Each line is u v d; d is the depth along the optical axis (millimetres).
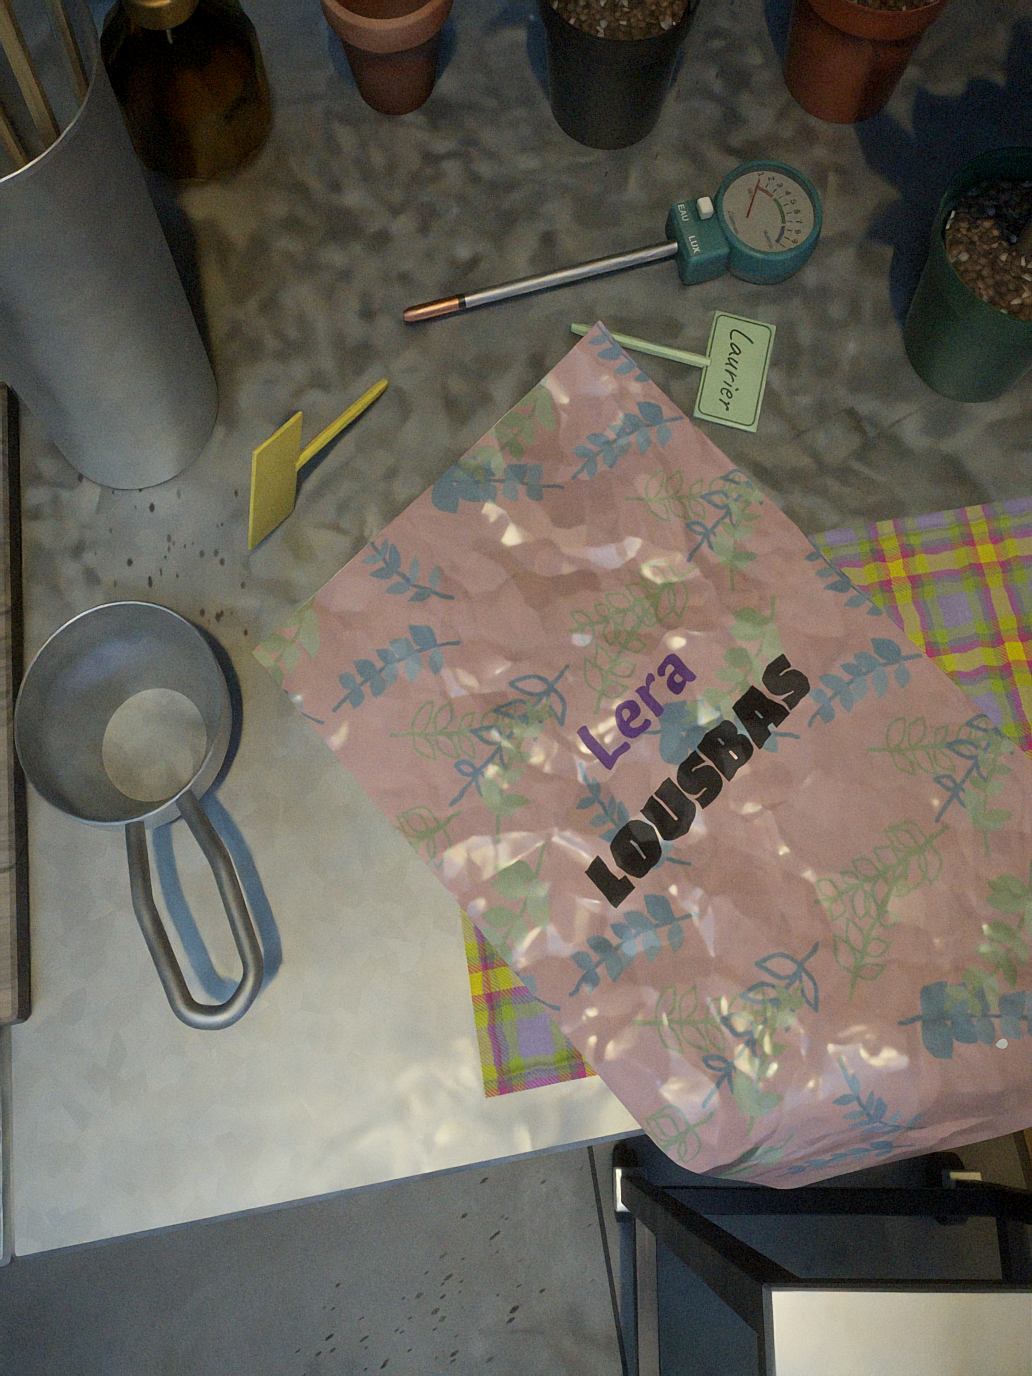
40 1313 1199
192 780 442
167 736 498
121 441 496
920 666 514
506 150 601
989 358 519
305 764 498
